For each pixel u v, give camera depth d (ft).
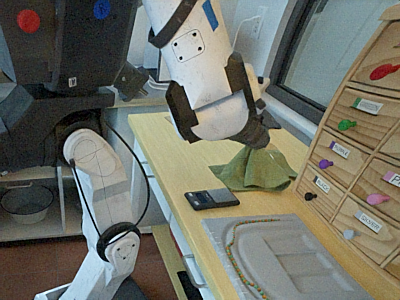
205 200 2.895
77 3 1.743
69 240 6.406
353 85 2.361
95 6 1.787
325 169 2.611
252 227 2.624
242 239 2.518
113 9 1.835
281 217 2.703
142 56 5.899
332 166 2.542
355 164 2.357
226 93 1.538
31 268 5.885
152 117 4.409
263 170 3.114
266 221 2.674
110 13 1.845
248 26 5.246
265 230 2.597
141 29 5.621
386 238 2.204
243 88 1.525
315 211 2.755
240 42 5.494
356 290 2.123
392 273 2.198
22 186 5.283
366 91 2.314
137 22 5.548
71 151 2.385
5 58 2.005
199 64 1.481
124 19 1.899
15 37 1.792
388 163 2.176
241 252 2.425
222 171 3.309
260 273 2.257
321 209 2.687
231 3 5.499
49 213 6.604
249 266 2.315
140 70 3.687
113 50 2.014
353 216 2.396
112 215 3.083
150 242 6.298
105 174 2.626
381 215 2.218
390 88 2.174
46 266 5.910
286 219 2.700
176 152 3.662
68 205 6.789
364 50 2.318
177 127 1.746
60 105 2.232
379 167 2.212
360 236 2.362
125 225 3.164
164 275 5.667
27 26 1.711
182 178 3.259
